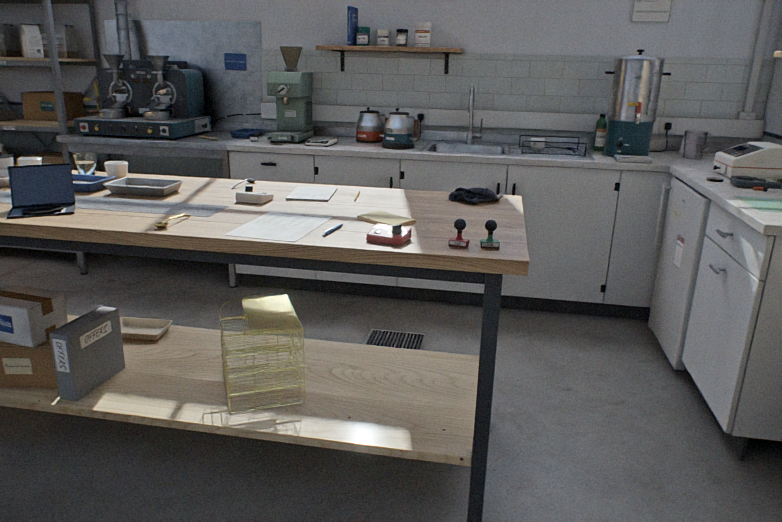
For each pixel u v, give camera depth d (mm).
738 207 2266
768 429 2245
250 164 3627
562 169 3315
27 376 2116
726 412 2284
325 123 4069
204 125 3996
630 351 3157
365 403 2080
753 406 2229
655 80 3252
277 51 3985
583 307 3591
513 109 3829
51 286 3860
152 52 4139
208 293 3803
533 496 2085
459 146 3803
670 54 3590
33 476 2129
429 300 3752
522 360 3036
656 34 3572
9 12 4245
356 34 3723
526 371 2929
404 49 3591
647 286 3421
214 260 1768
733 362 2255
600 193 3317
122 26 3995
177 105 3893
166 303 3636
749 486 2159
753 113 3562
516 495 2088
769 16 3410
